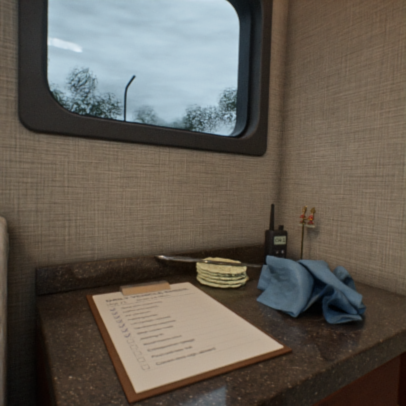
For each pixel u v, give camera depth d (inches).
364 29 28.56
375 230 27.69
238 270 26.55
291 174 36.01
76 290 24.22
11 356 22.82
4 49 21.49
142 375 13.37
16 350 22.98
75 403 11.84
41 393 19.13
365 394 17.56
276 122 36.57
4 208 22.03
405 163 25.58
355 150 29.30
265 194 36.27
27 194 22.78
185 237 30.54
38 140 22.96
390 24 26.60
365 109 28.48
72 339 16.65
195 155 30.62
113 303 21.30
